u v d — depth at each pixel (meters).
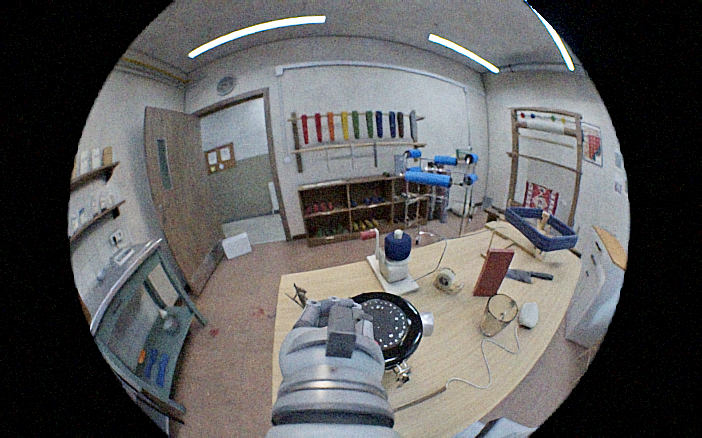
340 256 2.030
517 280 0.384
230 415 0.372
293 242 2.432
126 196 0.609
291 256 2.098
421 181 1.163
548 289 0.282
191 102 1.362
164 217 1.030
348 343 0.076
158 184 0.940
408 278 0.504
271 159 2.020
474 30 0.798
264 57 1.429
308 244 2.256
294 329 0.105
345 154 2.220
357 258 1.964
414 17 0.947
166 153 1.013
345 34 1.466
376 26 1.261
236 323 1.124
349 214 2.234
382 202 2.314
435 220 2.681
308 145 2.074
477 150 2.626
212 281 1.616
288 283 0.547
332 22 1.156
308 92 1.799
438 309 0.389
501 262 0.329
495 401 0.108
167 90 0.855
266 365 0.815
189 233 1.435
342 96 1.908
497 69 1.276
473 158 0.972
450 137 2.422
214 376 0.612
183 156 1.329
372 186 2.454
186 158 1.395
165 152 1.002
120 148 0.416
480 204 3.121
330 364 0.070
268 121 1.824
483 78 2.002
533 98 1.162
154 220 1.040
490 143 2.575
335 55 1.635
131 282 0.383
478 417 0.095
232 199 3.370
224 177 3.148
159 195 0.962
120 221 0.527
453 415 0.126
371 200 2.398
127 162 0.565
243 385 0.627
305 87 1.762
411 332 0.181
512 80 1.383
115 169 0.407
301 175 2.200
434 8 0.667
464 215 1.221
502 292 0.369
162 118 0.817
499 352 0.212
